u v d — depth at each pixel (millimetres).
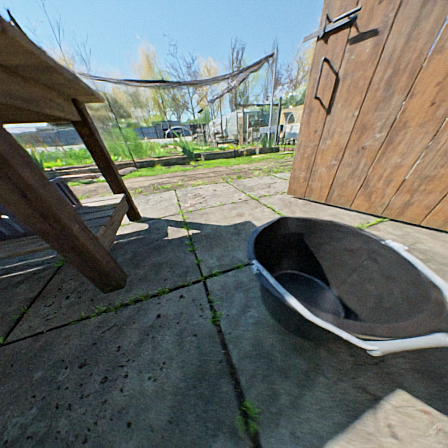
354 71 675
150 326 436
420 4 506
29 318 480
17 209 324
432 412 275
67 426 289
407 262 294
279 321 368
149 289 545
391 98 634
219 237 798
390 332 192
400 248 319
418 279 265
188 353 375
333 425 270
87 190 1860
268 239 457
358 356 348
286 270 553
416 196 707
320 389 308
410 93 596
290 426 272
